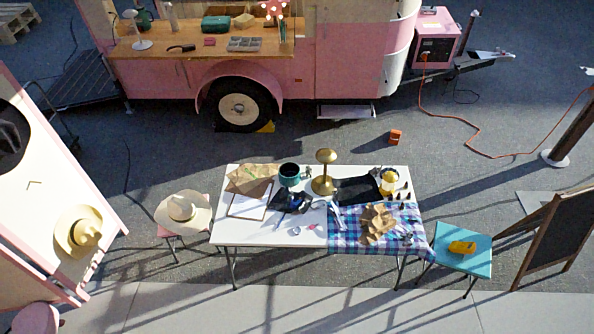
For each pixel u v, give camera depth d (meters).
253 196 2.087
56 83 4.190
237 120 3.477
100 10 2.882
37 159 1.902
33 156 1.876
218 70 3.102
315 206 2.031
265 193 2.102
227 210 2.030
